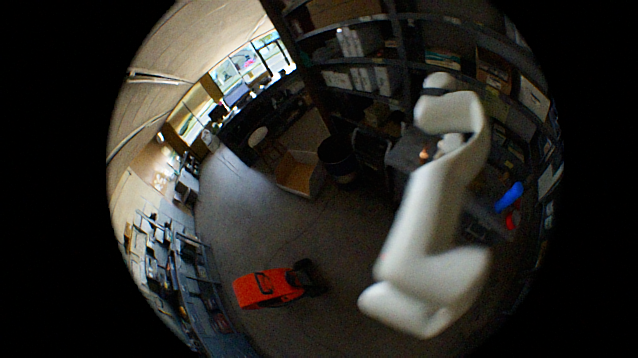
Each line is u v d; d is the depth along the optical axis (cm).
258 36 387.2
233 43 262.4
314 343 78.0
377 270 117.6
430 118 21.7
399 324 12.1
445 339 36.4
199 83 328.9
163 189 199.1
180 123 334.8
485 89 30.8
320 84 126.0
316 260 141.9
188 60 118.6
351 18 47.4
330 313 101.6
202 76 321.6
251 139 195.5
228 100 232.0
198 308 81.9
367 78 82.1
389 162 75.5
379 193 163.1
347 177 154.9
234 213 223.2
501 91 24.2
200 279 113.1
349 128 178.4
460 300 6.0
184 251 161.8
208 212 257.4
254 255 165.3
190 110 349.8
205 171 389.8
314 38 98.9
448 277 8.4
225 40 188.0
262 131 195.4
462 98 16.1
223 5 52.8
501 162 43.3
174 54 60.2
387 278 13.1
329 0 41.7
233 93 234.7
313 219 171.8
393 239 16.0
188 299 60.1
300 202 191.5
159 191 178.2
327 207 175.0
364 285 112.4
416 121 82.9
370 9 37.5
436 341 40.4
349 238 145.9
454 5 18.7
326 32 101.4
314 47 104.5
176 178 287.0
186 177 305.1
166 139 300.4
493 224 35.4
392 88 78.6
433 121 21.5
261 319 104.4
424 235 12.6
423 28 46.5
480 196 45.4
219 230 213.5
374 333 75.3
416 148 72.7
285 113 336.2
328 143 165.2
